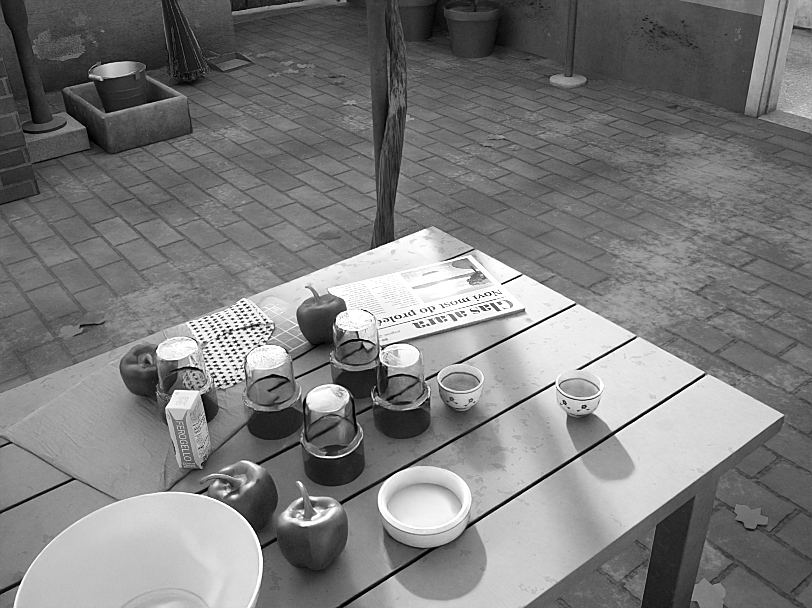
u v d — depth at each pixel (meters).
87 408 1.256
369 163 3.969
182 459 1.124
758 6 4.127
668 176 3.735
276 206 3.598
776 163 3.823
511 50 5.533
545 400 1.241
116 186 3.837
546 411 1.220
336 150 4.123
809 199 3.494
